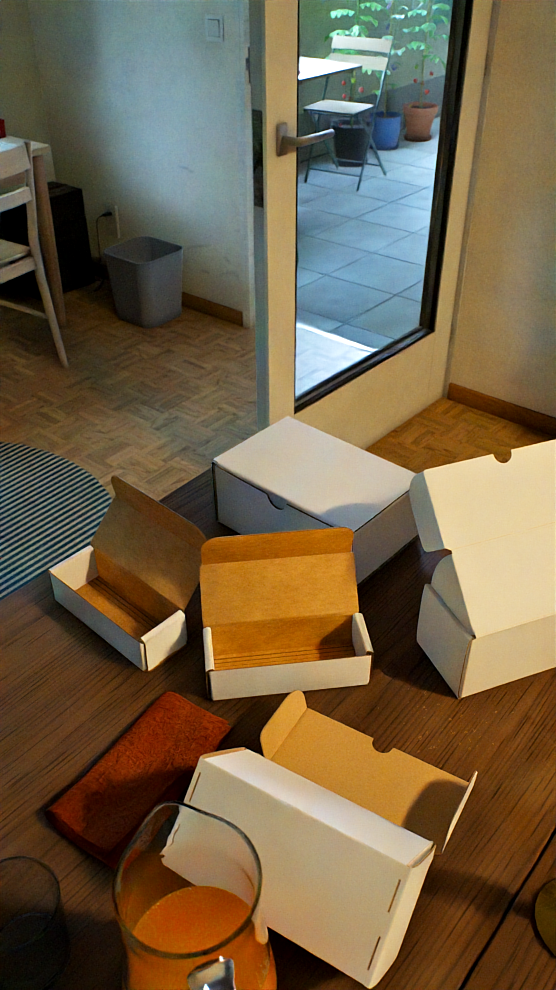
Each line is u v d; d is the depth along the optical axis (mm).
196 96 3143
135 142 3464
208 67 3044
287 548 967
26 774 862
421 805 828
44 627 1037
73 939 725
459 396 2983
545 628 924
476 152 2534
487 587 900
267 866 677
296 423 1229
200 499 1256
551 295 2597
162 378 3167
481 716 920
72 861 784
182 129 3264
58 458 2705
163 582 1007
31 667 983
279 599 972
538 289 2615
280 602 972
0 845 798
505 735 899
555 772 861
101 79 3423
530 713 923
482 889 760
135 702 939
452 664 929
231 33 2913
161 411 2962
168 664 985
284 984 694
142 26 3155
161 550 1020
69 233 3746
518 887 763
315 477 1114
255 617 968
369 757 875
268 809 686
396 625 1036
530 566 918
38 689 955
